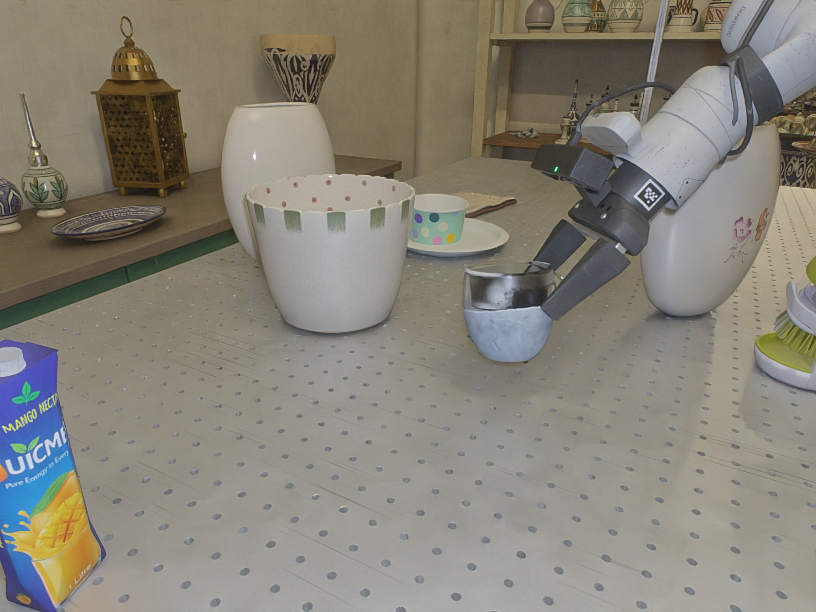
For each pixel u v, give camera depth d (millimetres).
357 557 371
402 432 494
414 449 473
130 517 400
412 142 2743
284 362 604
